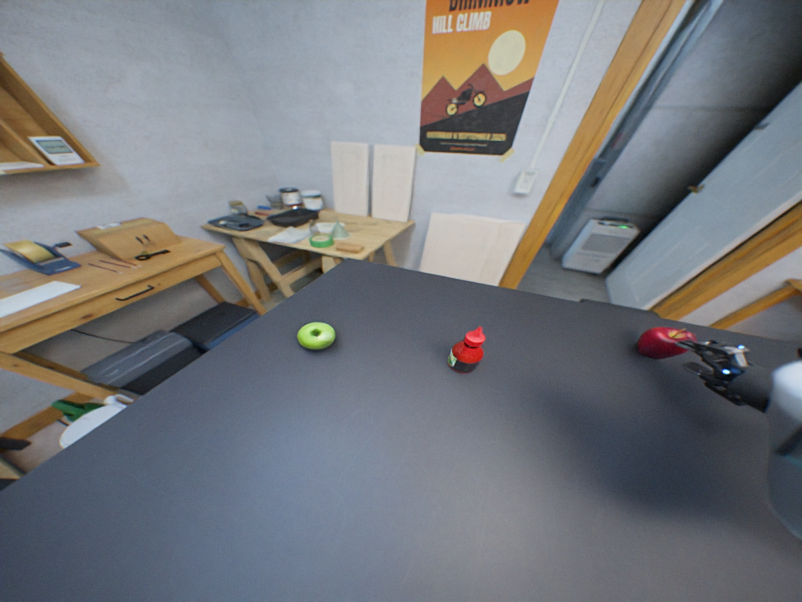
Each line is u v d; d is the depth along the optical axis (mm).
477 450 371
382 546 284
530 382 472
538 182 1111
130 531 288
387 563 274
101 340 1127
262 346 524
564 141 973
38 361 941
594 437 392
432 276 782
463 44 867
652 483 344
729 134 1525
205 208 1299
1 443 932
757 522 313
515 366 502
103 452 353
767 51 1273
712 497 333
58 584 254
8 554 270
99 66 845
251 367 479
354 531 294
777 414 204
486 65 887
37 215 849
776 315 1193
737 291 1171
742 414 432
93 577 259
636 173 1816
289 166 1499
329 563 272
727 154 1591
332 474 340
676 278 1359
